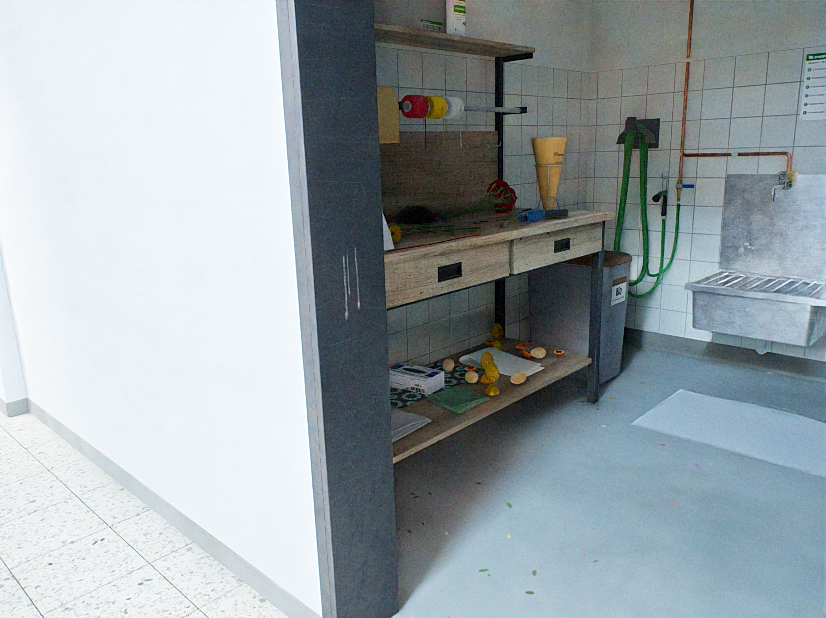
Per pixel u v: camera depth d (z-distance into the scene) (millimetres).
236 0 1342
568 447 2608
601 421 2842
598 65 3710
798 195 3125
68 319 2494
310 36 1249
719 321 3077
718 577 1802
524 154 3396
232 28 1371
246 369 1613
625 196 3693
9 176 2660
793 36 3028
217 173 1527
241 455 1721
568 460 2500
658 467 2423
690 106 3406
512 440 2686
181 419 1944
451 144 2894
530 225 2443
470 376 2702
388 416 1567
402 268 1952
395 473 2444
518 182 3393
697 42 3322
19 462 2636
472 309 3263
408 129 2754
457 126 2979
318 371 1391
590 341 2986
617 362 3368
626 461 2477
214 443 1820
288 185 1342
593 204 3901
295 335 1432
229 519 1849
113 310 2153
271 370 1531
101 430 2480
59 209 2324
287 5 1226
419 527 2088
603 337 3214
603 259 2900
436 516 2148
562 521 2095
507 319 3502
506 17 3123
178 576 1884
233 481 1784
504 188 2885
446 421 2356
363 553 1573
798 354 3279
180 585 1844
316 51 1264
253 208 1450
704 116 3368
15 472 2552
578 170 3816
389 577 1658
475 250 2199
